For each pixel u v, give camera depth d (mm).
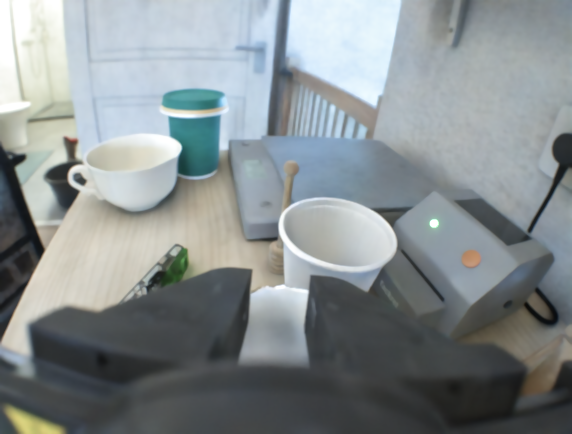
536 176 292
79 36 1061
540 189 288
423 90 481
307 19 1256
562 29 226
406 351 51
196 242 306
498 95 333
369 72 1466
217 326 69
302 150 458
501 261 198
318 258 250
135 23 1089
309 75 1119
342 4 1243
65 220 308
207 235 317
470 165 397
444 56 419
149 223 323
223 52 1234
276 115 1563
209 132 389
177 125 373
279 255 267
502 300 217
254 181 369
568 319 247
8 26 2526
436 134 463
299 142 488
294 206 214
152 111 1321
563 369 50
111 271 255
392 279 243
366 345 53
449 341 68
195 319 71
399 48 530
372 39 1368
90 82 1184
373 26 1331
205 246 302
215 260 287
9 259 941
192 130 375
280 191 355
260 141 491
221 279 107
